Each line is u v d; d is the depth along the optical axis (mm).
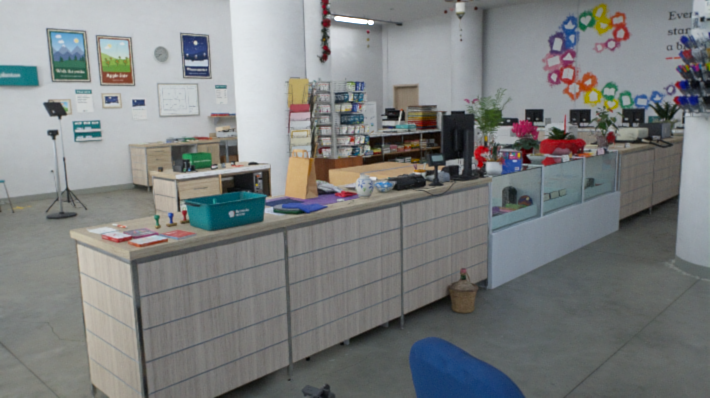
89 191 10722
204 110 12300
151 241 2598
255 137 6948
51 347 3817
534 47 15886
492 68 16871
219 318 2880
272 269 3096
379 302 3775
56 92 10146
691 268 5055
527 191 5425
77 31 10290
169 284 2662
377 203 3644
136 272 2538
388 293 3835
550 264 5462
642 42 13957
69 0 10153
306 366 3454
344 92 7471
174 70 11715
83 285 2976
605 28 14511
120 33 10854
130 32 10989
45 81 10000
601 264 5423
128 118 11124
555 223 5552
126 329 2661
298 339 3284
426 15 17694
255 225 2970
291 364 3261
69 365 3542
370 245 3656
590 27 14765
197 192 5466
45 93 10019
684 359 3432
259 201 3012
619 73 14422
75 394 3179
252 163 5968
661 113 9170
